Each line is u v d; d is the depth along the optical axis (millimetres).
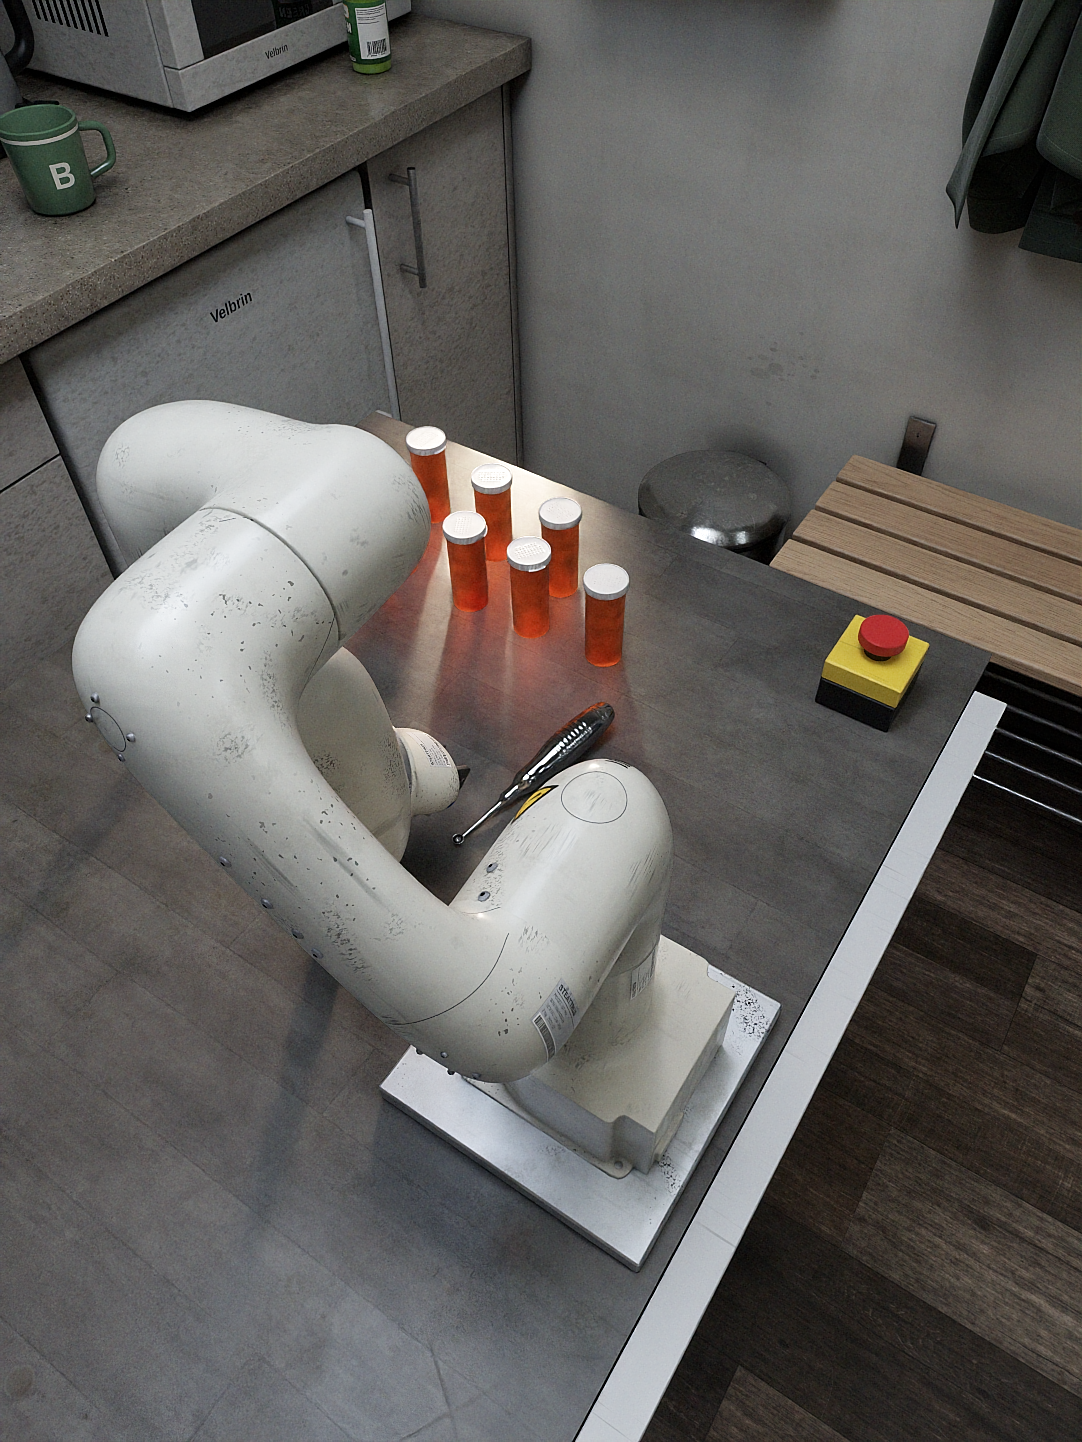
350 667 558
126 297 1203
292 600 408
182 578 390
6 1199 674
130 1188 678
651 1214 650
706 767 896
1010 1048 1491
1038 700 1823
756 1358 1248
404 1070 710
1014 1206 1355
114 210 1190
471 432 1924
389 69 1469
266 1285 641
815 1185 1374
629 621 1011
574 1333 623
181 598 386
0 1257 652
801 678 961
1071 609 1420
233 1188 677
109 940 794
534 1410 598
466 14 1583
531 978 449
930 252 1440
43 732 927
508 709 940
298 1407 600
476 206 1666
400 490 449
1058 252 1252
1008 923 1620
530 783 866
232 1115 708
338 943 420
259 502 417
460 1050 445
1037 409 1500
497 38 1548
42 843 851
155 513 468
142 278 1154
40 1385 608
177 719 379
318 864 401
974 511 1556
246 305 1346
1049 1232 1334
